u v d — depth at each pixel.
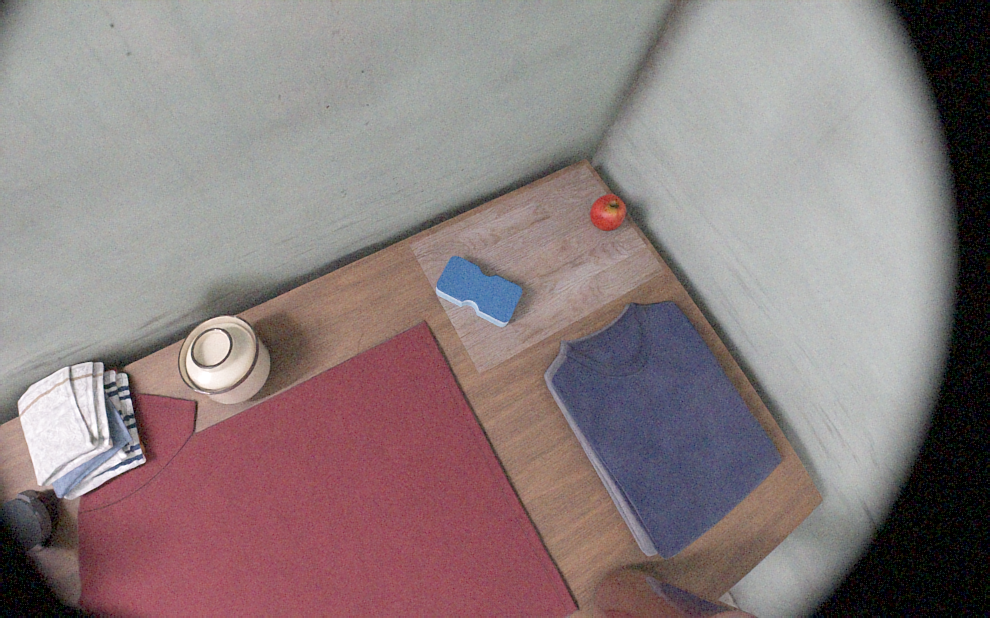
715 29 0.614
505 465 0.688
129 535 0.607
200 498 0.639
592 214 0.848
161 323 0.709
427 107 0.592
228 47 0.383
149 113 0.395
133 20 0.319
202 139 0.453
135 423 0.663
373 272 0.812
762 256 0.706
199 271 0.645
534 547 0.635
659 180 0.858
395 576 0.612
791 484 0.684
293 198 0.614
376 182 0.681
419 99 0.571
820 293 0.627
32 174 0.375
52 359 0.628
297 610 0.585
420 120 0.608
